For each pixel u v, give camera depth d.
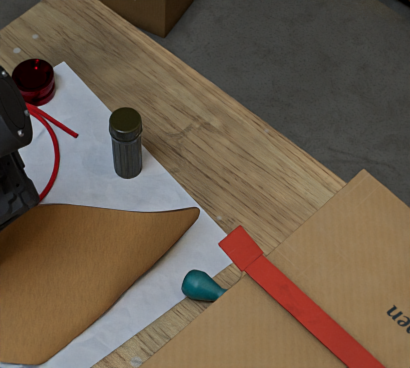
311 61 1.923
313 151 1.788
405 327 0.543
